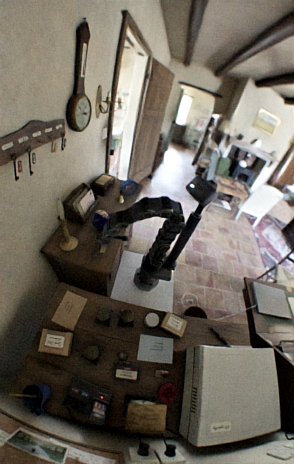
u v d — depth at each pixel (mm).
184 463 210
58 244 782
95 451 212
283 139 2880
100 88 779
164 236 628
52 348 480
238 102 2681
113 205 1105
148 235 2114
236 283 1860
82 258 762
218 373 434
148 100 1795
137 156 2415
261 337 662
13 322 588
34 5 165
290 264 2390
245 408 344
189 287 1694
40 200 661
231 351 497
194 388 427
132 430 291
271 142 3026
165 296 928
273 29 617
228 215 2991
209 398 371
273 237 2872
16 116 367
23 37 221
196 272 1858
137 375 505
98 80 726
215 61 2169
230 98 3087
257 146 3094
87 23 367
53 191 747
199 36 1400
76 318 619
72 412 363
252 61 1546
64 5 240
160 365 558
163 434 361
